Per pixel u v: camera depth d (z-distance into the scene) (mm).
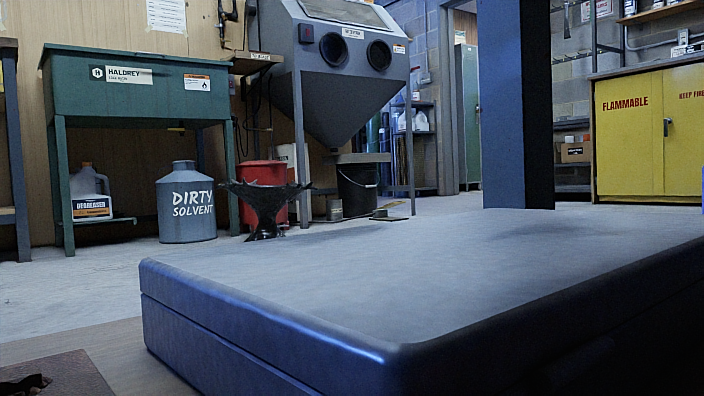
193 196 2312
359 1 3182
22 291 1399
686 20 3333
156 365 216
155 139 2755
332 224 2850
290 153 2901
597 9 3813
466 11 6592
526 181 458
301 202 2667
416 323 114
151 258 231
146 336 232
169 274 201
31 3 2397
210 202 2391
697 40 3290
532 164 463
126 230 2671
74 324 1039
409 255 205
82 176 2270
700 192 2839
